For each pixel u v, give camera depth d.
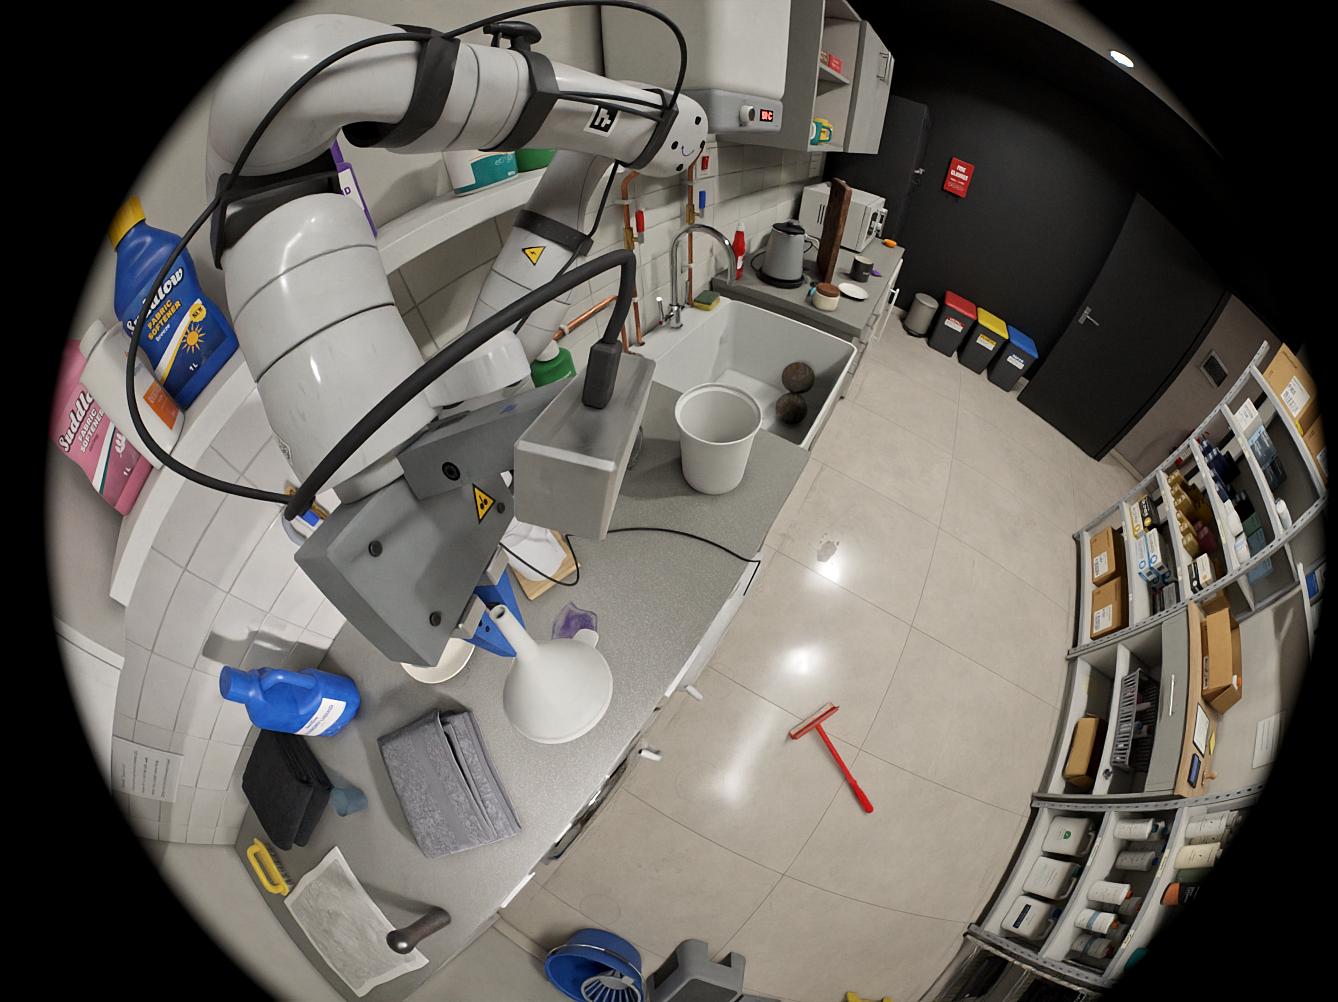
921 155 1.414
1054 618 1.373
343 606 0.106
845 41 0.505
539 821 0.422
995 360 2.274
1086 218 1.028
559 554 0.620
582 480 0.081
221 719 0.259
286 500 0.092
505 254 0.260
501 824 0.390
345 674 0.512
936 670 1.321
